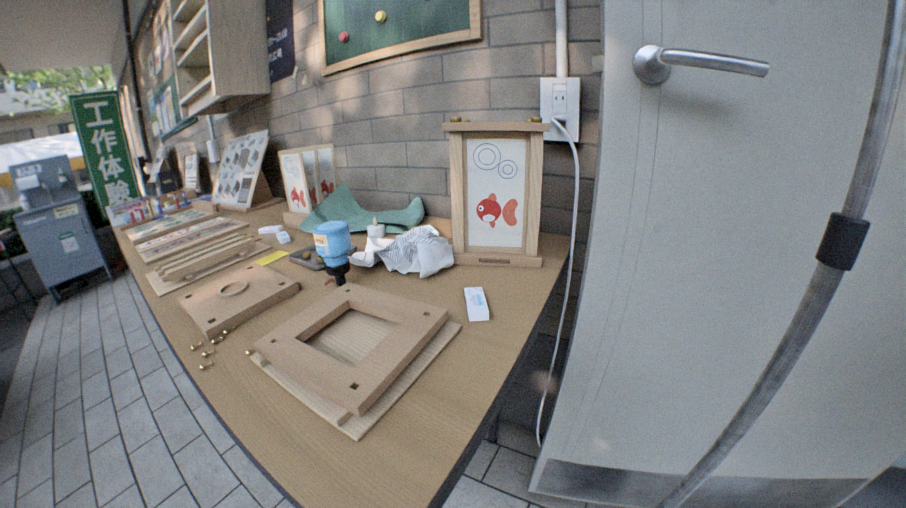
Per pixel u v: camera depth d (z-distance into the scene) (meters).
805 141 0.233
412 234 0.465
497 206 0.453
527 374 0.814
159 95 1.663
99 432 0.700
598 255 0.395
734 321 0.350
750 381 0.370
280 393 0.237
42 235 1.354
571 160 0.560
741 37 0.223
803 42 0.193
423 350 0.292
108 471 0.584
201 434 0.810
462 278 0.441
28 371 0.863
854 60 0.172
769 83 0.229
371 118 0.760
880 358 0.257
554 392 0.789
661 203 0.338
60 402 0.763
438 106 0.656
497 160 0.425
